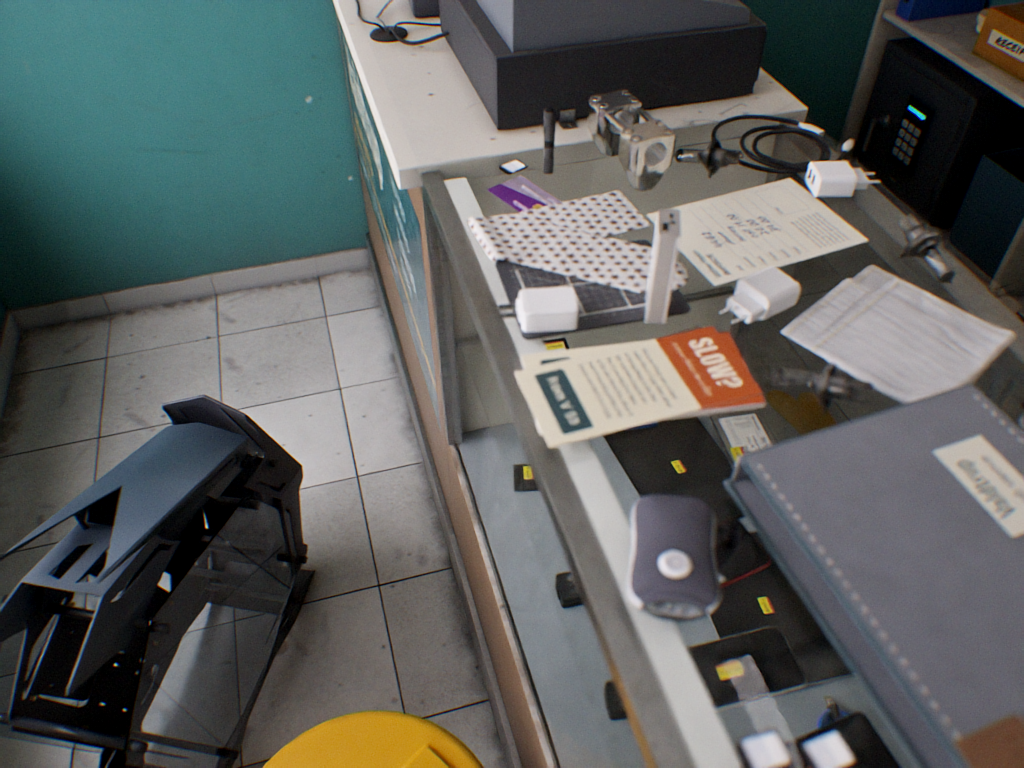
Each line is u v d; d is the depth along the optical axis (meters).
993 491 0.635
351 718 1.103
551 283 0.876
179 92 1.968
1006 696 0.519
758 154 1.057
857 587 0.577
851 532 0.610
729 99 1.181
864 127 2.537
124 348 2.224
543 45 1.057
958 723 0.507
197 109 2.009
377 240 2.117
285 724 1.492
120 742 1.053
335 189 2.267
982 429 0.681
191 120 2.023
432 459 1.781
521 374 0.771
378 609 1.658
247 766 1.440
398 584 1.699
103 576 1.006
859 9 2.325
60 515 1.108
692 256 0.911
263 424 2.020
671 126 1.125
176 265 2.291
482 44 1.098
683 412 0.734
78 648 1.216
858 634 0.585
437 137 1.109
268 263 2.371
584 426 0.724
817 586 0.613
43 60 1.833
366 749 1.072
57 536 1.789
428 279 1.211
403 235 1.434
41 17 1.772
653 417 0.731
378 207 1.857
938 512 0.622
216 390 2.106
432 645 1.602
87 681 1.247
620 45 1.076
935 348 0.796
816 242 0.928
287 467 1.496
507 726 1.368
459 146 1.091
